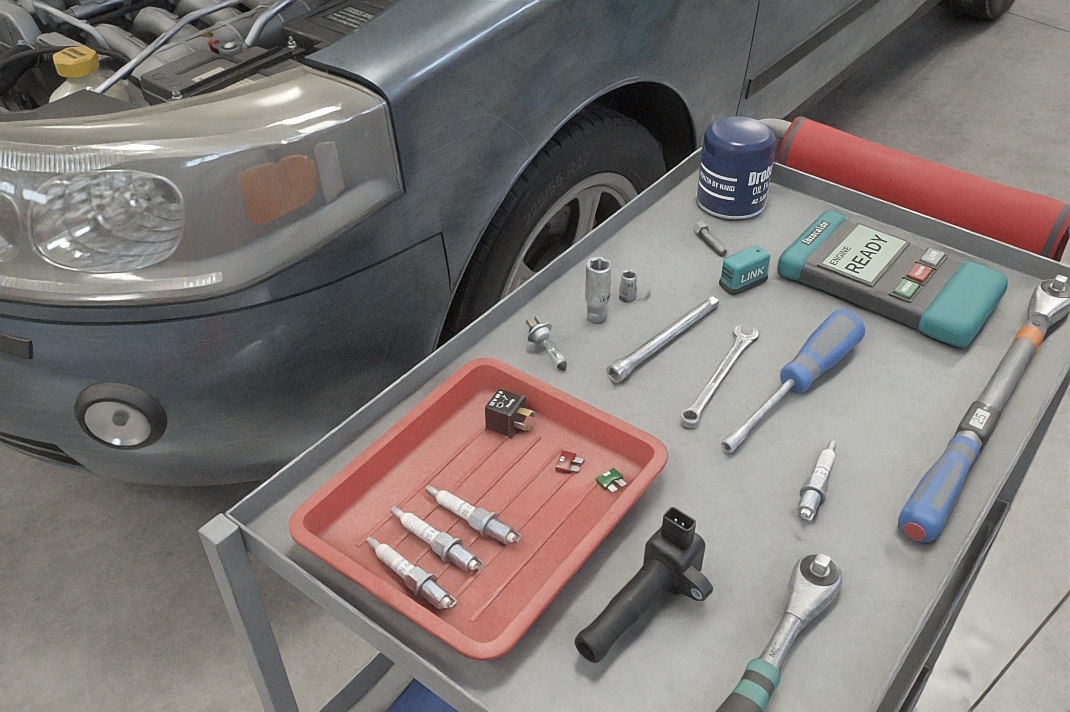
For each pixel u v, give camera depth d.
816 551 0.739
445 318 1.483
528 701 0.649
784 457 0.810
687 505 0.772
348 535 0.748
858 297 0.945
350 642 1.660
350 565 0.694
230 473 1.465
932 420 0.841
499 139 1.399
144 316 1.242
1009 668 1.620
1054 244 1.032
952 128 2.967
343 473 0.758
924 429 0.833
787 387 0.850
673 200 1.099
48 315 1.243
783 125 1.182
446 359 0.888
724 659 0.672
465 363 0.897
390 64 1.239
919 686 1.421
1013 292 0.973
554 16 1.411
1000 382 0.840
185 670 1.622
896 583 0.717
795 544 0.744
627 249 1.030
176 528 1.842
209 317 1.258
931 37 3.451
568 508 0.767
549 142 1.584
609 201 1.872
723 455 0.812
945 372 0.887
